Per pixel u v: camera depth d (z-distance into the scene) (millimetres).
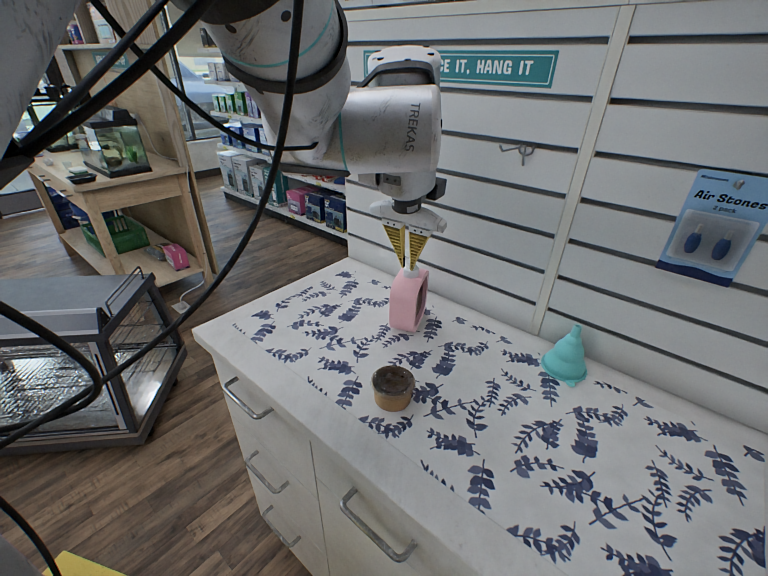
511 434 602
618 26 529
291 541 1133
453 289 920
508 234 767
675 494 521
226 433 1664
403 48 508
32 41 113
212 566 1230
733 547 465
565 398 669
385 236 1000
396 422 620
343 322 851
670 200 571
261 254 3170
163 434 1655
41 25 112
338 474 669
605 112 579
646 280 636
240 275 2863
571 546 465
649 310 651
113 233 2962
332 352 766
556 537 474
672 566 448
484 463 559
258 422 862
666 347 657
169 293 2634
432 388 684
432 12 687
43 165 2174
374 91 442
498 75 658
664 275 615
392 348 777
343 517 743
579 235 677
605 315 704
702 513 500
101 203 1977
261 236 3487
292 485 887
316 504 824
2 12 100
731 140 502
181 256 2469
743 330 576
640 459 568
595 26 546
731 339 591
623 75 548
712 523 490
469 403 655
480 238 813
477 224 804
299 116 361
